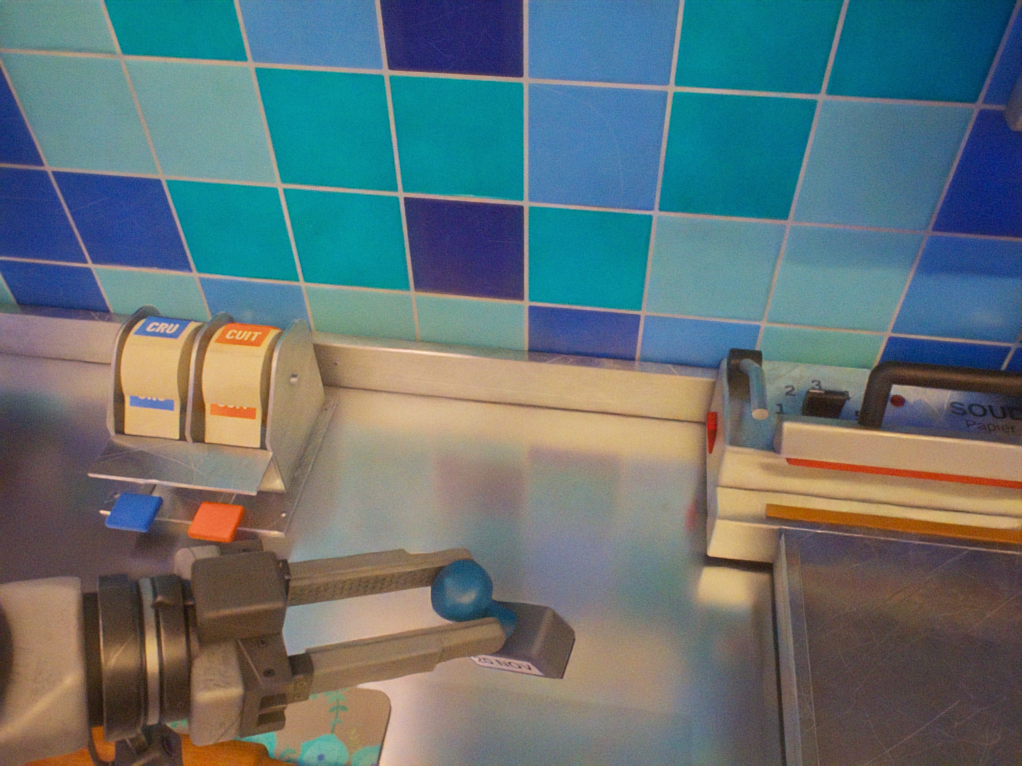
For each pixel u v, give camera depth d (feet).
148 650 1.164
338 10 2.090
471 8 2.039
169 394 2.498
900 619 2.098
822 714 1.937
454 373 2.826
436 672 2.231
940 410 2.378
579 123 2.207
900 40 1.949
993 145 2.089
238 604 1.196
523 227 2.458
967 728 1.911
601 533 2.525
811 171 2.207
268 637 1.251
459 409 2.877
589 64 2.093
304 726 2.117
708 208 2.327
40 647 1.139
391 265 2.627
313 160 2.402
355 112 2.278
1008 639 2.058
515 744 2.100
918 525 2.285
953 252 2.313
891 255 2.347
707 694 2.182
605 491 2.632
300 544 2.511
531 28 2.052
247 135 2.376
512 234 2.481
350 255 2.623
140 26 2.194
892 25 1.929
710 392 2.718
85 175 2.555
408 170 2.380
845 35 1.959
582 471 2.687
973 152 2.109
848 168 2.186
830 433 2.058
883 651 2.041
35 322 2.948
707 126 2.162
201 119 2.361
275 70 2.226
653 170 2.270
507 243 2.506
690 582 2.407
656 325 2.642
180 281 2.803
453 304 2.702
